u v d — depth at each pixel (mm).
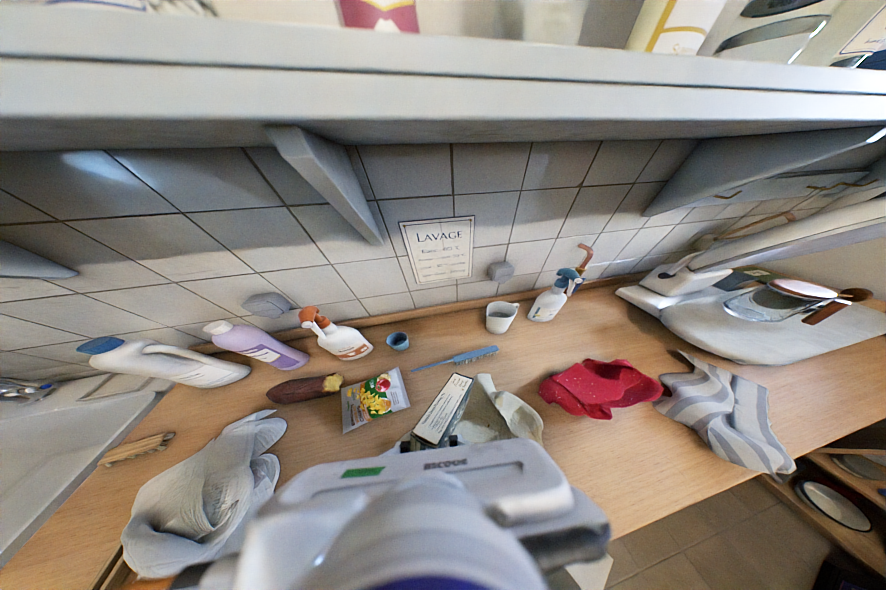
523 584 54
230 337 359
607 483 308
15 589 244
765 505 783
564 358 501
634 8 234
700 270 417
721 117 167
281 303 447
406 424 386
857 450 599
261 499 300
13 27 76
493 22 219
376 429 380
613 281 762
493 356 513
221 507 272
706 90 148
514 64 114
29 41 78
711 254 382
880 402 394
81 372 508
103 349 310
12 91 86
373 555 55
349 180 242
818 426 363
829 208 709
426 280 528
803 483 758
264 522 93
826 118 192
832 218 276
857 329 437
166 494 285
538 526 98
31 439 506
